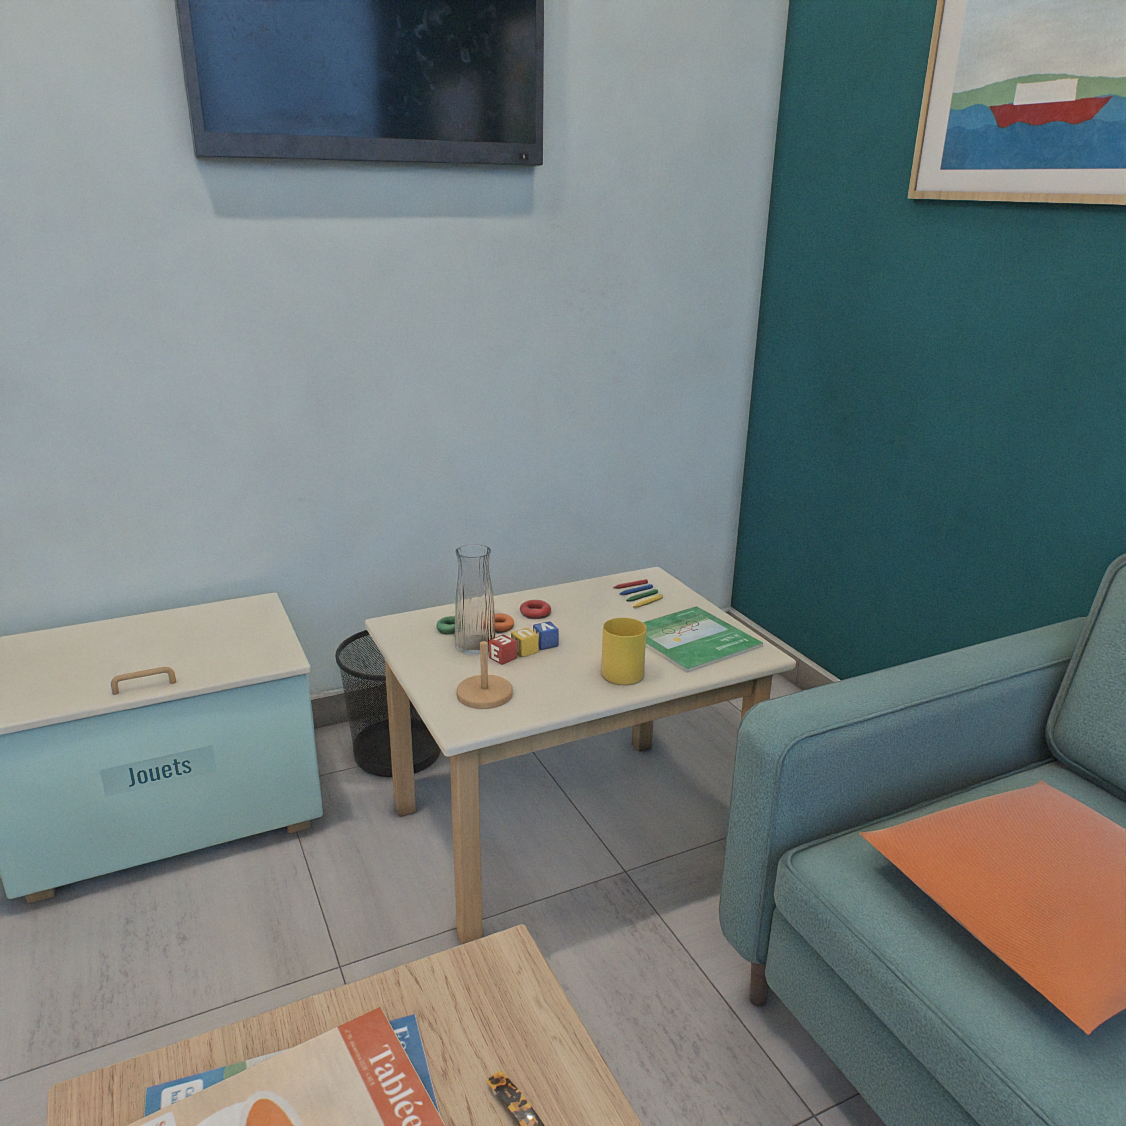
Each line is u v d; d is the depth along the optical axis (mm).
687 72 2179
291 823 1945
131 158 1755
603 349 2346
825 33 2137
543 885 1850
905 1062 1178
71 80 1672
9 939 1696
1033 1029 1034
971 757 1498
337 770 2198
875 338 2145
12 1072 1445
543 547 2483
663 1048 1505
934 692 1428
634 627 1697
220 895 1809
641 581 2083
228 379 1976
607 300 2302
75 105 1688
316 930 1729
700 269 2386
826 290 2266
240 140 1785
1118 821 1381
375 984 1088
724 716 2450
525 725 1537
